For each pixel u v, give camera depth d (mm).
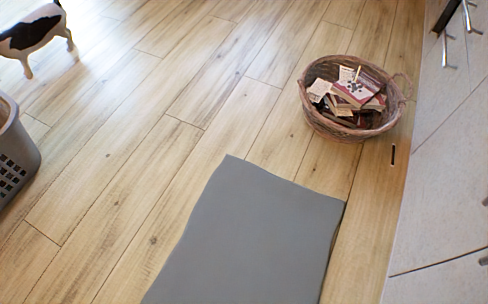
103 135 1036
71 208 881
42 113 1090
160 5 1504
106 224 858
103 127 1055
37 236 827
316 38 1365
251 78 1206
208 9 1483
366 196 923
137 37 1349
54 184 924
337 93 973
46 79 1195
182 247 816
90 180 936
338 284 777
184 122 1074
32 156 897
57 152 993
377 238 848
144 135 1039
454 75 712
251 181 936
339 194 926
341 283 779
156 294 745
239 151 1008
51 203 888
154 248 823
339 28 1417
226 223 861
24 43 1075
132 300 745
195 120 1080
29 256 793
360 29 1420
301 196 908
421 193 660
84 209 881
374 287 771
